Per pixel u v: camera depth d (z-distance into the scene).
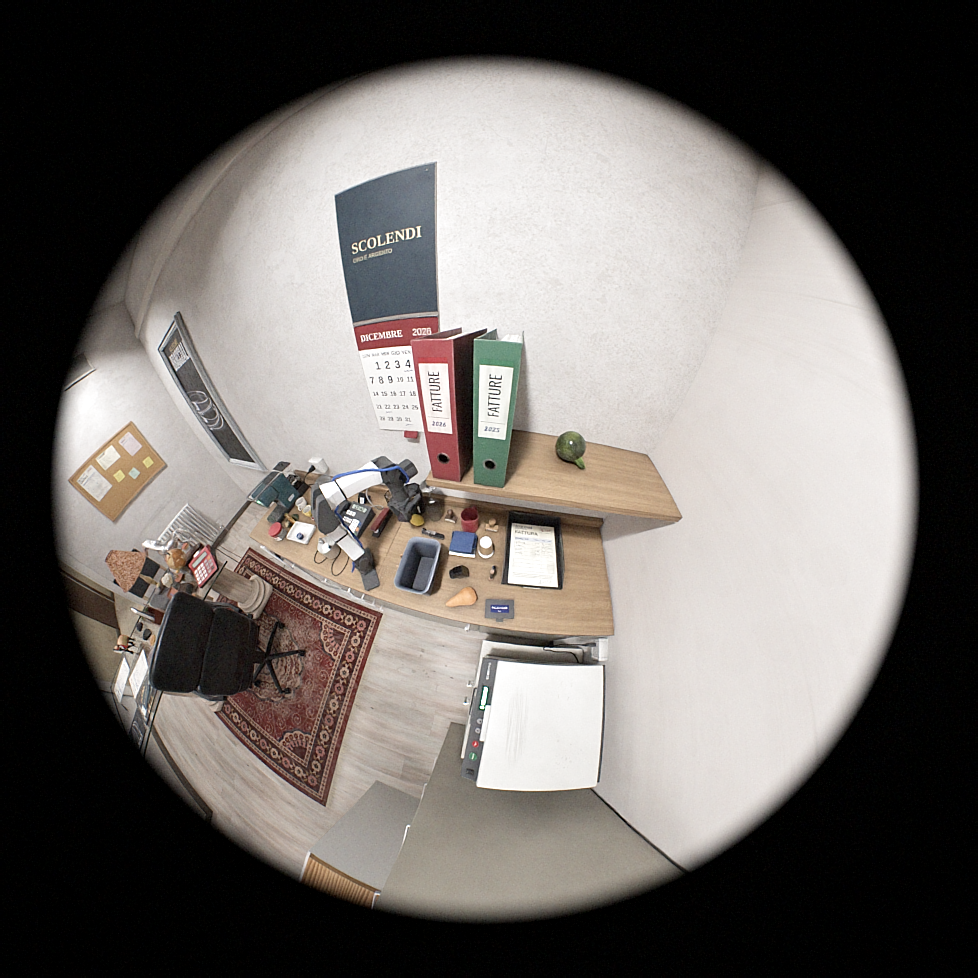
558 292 0.365
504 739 0.373
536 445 0.625
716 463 0.348
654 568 0.532
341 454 0.933
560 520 0.922
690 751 0.141
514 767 0.307
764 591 0.175
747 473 0.257
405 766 0.633
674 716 0.237
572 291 0.356
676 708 0.246
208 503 1.352
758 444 0.228
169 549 0.527
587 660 0.748
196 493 1.188
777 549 0.169
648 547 0.587
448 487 0.513
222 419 0.854
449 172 0.168
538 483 0.508
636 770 0.216
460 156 0.136
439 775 0.361
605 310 0.368
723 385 0.308
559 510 0.964
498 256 0.324
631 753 0.271
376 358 0.552
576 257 0.293
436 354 0.287
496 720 0.416
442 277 0.373
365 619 1.319
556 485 0.506
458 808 0.216
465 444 0.481
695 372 0.394
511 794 0.292
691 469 0.437
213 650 0.385
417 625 1.345
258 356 0.536
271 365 0.574
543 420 0.644
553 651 0.802
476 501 1.001
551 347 0.473
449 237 0.295
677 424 0.498
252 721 0.515
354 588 0.712
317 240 0.262
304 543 0.811
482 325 0.460
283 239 0.229
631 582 0.635
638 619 0.534
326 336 0.498
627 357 0.438
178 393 0.682
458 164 0.152
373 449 0.871
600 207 0.189
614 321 0.381
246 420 0.843
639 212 0.169
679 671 0.298
